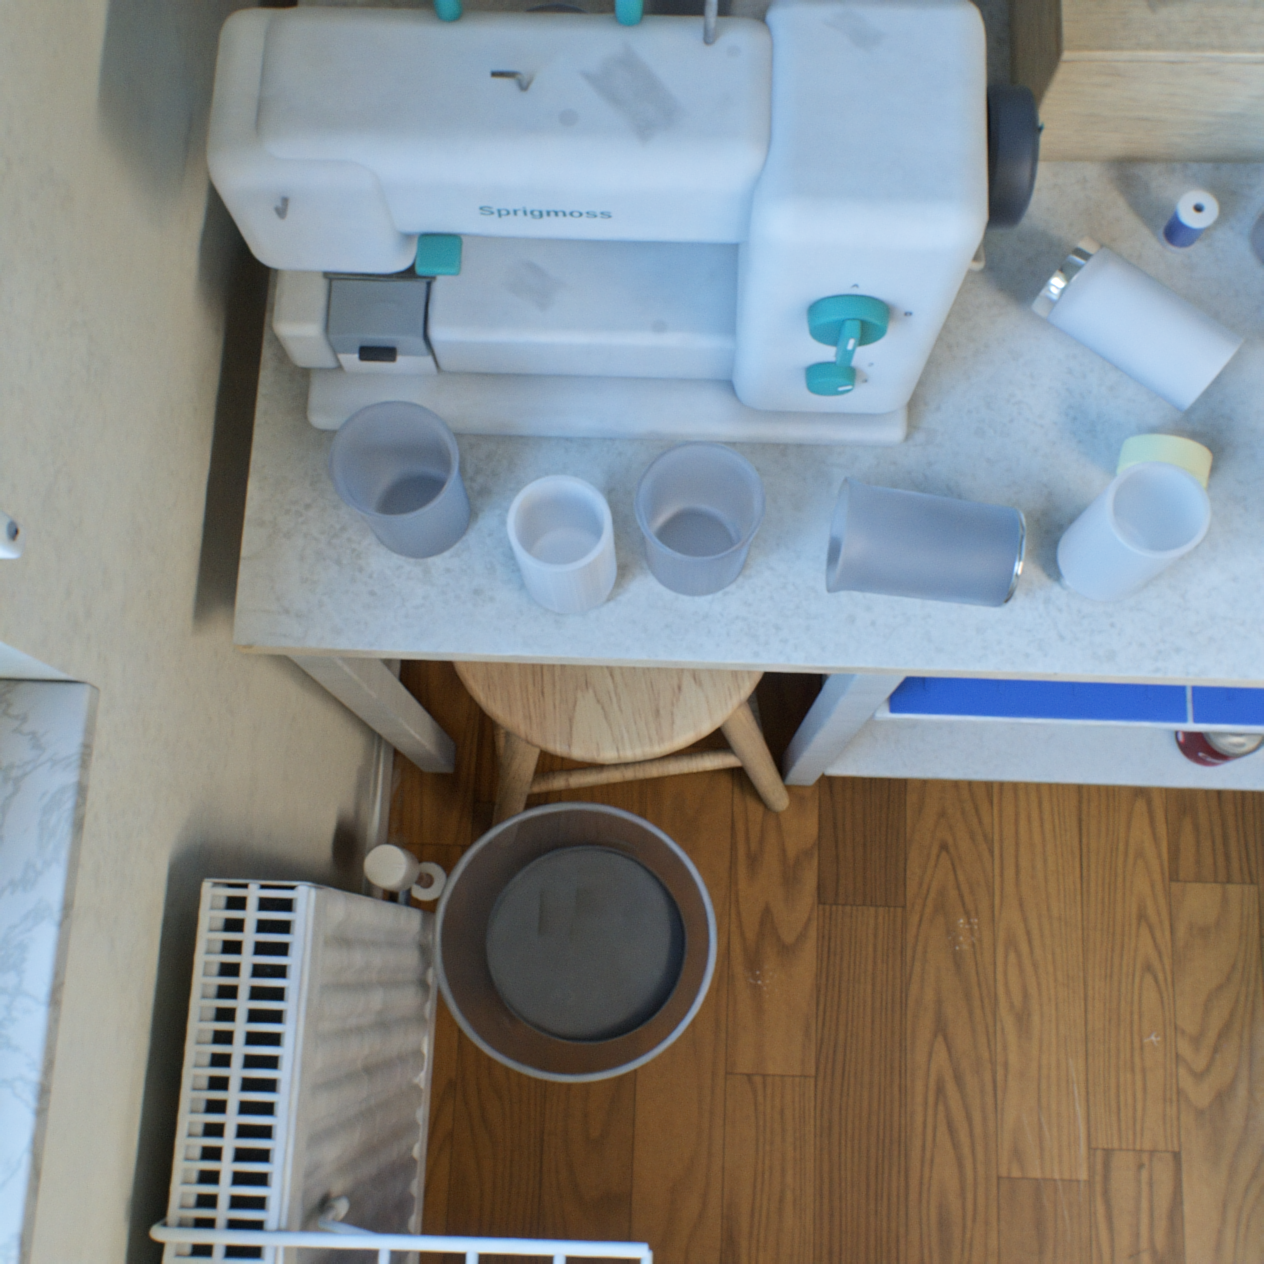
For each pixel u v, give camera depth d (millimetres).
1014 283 1045
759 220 759
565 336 943
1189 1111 1640
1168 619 989
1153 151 1049
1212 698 1240
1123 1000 1667
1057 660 983
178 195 967
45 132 762
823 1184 1628
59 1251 833
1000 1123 1639
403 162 759
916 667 984
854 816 1718
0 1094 776
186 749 1023
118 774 897
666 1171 1633
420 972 1457
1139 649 984
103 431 854
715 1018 1669
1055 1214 1617
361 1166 1166
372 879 1437
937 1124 1640
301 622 996
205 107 1015
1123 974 1674
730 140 752
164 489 960
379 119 757
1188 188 1059
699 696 1297
